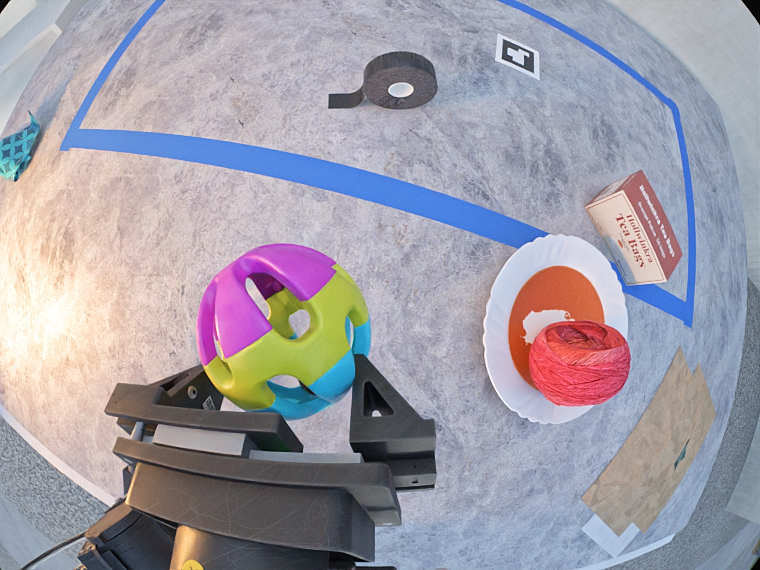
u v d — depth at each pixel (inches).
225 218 13.25
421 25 14.78
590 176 15.07
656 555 45.54
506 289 12.88
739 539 54.38
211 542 2.60
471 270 14.06
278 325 7.17
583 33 16.28
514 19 15.56
